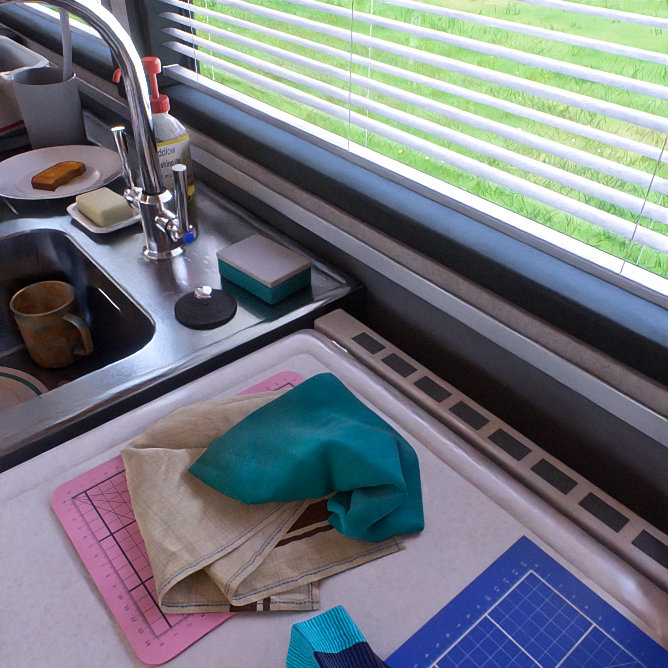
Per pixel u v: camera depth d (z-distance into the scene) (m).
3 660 0.389
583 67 0.475
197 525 0.456
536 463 0.520
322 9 0.644
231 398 0.562
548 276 0.556
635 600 0.422
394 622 0.411
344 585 0.431
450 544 0.458
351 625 0.387
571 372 0.544
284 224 0.826
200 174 0.961
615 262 0.511
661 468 0.515
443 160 0.593
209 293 0.669
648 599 0.423
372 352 0.633
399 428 0.550
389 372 0.610
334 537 0.457
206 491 0.485
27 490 0.492
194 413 0.521
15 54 1.169
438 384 0.596
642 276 0.494
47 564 0.442
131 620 0.408
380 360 0.624
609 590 0.430
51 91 0.976
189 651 0.395
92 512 0.474
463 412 0.567
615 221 0.496
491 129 0.542
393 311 0.715
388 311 0.722
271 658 0.392
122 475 0.502
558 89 0.498
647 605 0.420
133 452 0.492
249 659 0.391
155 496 0.472
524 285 0.556
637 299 0.529
